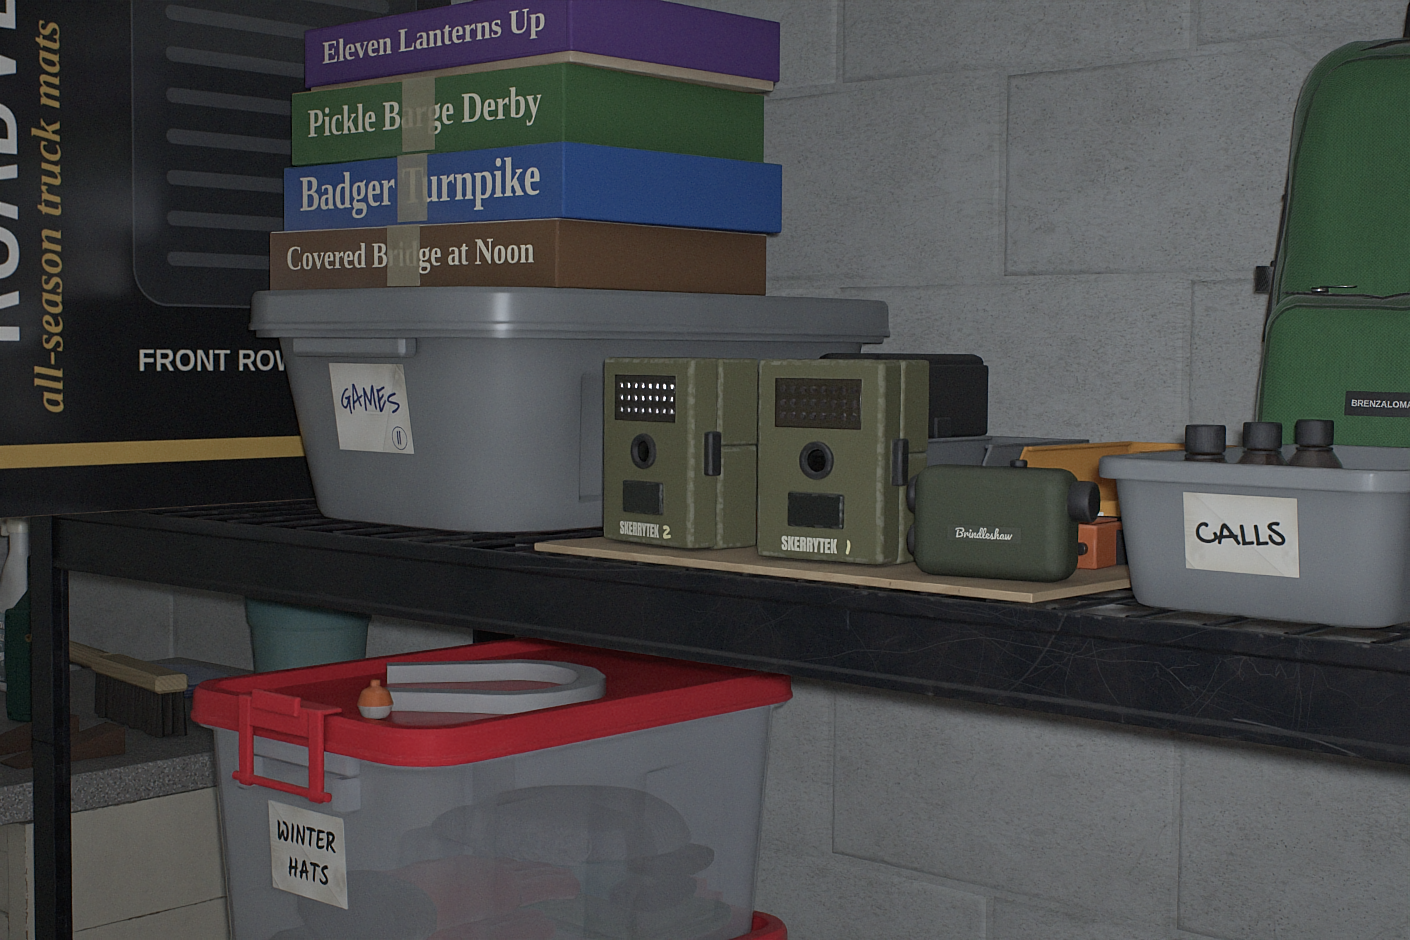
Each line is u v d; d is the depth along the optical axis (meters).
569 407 1.648
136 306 1.850
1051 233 1.932
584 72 1.621
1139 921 1.903
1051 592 1.237
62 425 1.799
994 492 1.281
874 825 2.103
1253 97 1.789
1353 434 1.439
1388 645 1.066
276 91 1.955
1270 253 1.784
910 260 2.044
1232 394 1.814
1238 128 1.800
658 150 1.695
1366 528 1.101
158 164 1.860
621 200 1.628
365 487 1.721
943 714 2.039
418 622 2.577
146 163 1.851
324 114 1.790
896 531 1.369
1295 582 1.132
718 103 1.753
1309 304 1.469
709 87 1.742
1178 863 1.872
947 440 1.791
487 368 1.609
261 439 1.960
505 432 1.624
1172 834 1.876
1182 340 1.849
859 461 1.358
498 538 1.675
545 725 1.626
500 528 1.648
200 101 1.891
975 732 2.014
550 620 1.490
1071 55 1.911
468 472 1.636
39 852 1.976
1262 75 1.783
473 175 1.656
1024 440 1.829
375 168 1.746
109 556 1.882
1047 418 1.944
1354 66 1.521
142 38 1.842
